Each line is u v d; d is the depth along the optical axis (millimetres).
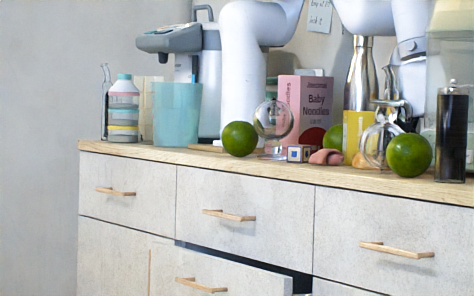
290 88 2554
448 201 1884
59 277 3513
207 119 3034
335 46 3011
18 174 3440
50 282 3501
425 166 2047
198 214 2589
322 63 3060
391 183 2007
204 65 3031
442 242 1902
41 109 3460
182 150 2752
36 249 3476
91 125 3531
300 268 2249
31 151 3453
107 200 2992
